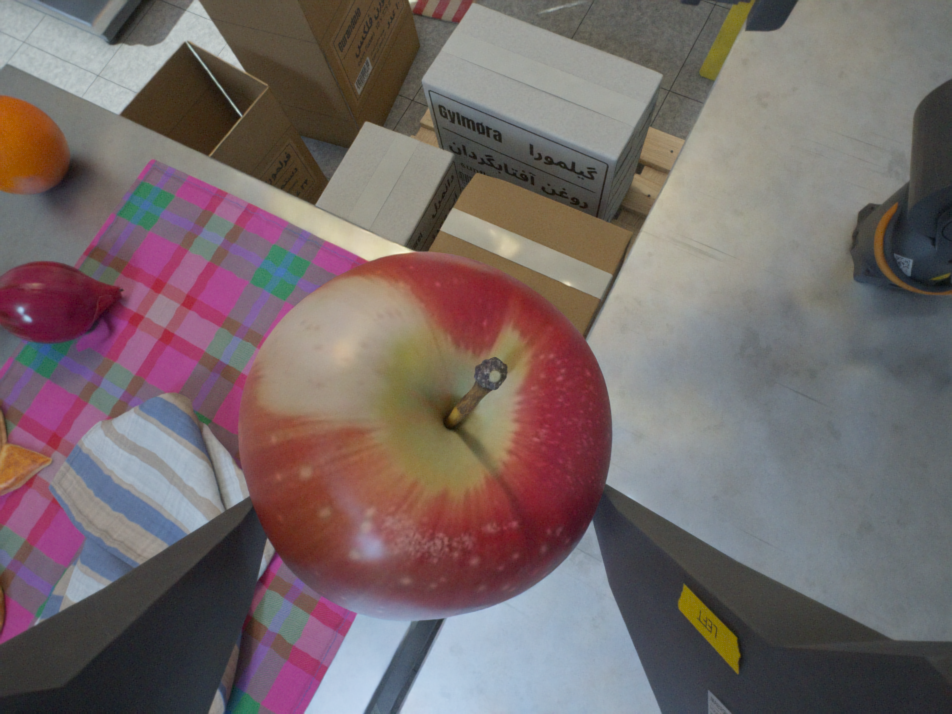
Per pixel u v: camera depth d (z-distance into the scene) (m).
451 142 1.093
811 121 0.405
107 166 0.496
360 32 1.236
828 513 0.340
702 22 1.474
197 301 0.453
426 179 1.028
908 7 0.421
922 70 0.407
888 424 0.350
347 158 1.056
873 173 0.391
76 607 0.078
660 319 0.379
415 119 1.481
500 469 0.097
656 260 0.390
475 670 0.337
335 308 0.096
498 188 0.999
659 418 0.363
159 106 1.117
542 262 0.956
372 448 0.089
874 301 0.369
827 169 0.395
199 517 0.378
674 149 1.246
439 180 1.026
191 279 0.459
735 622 0.077
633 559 0.105
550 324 0.106
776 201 0.392
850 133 0.400
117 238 0.475
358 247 0.453
